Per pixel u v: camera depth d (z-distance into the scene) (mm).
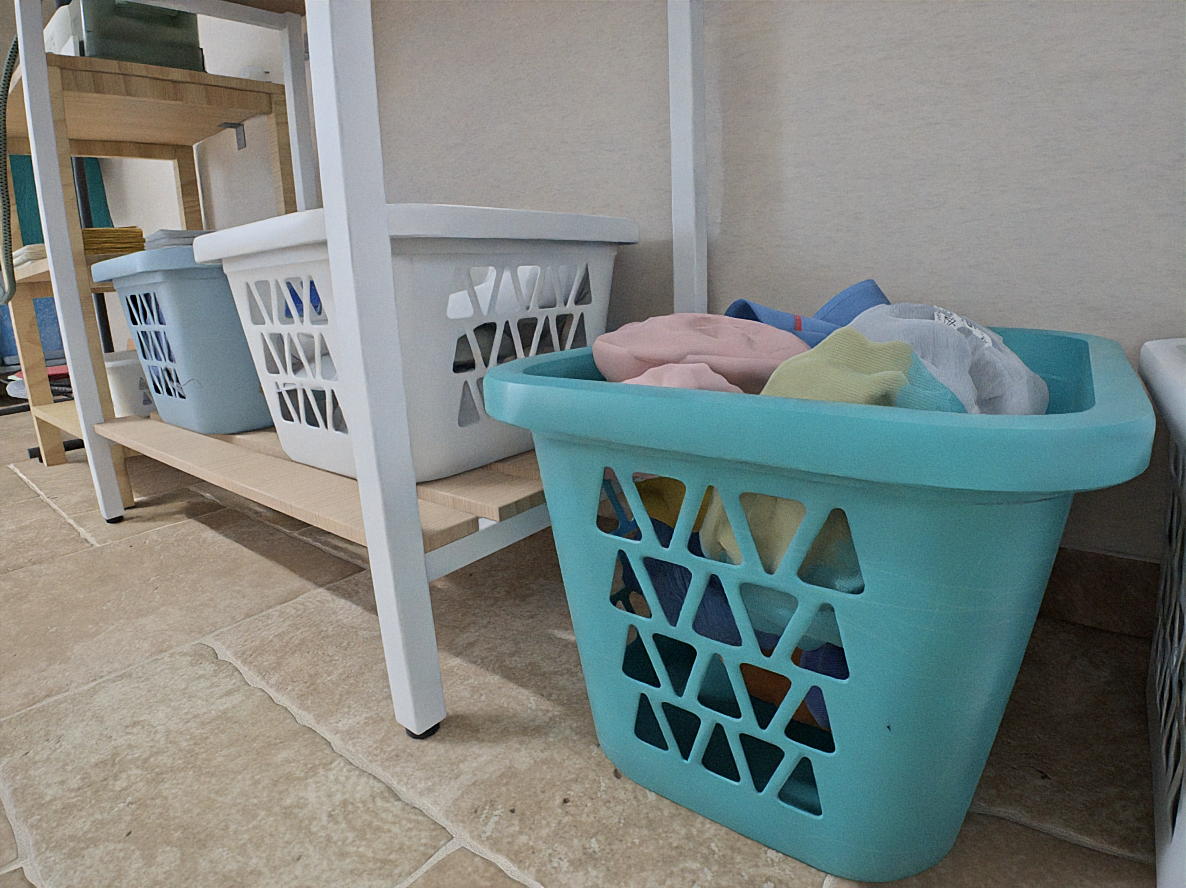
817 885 353
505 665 590
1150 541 552
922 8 567
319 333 555
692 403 283
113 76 947
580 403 320
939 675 281
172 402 860
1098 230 527
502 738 493
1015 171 556
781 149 683
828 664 343
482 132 936
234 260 607
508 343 718
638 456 338
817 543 300
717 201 742
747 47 677
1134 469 224
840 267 676
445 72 953
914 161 607
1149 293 514
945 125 582
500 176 934
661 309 822
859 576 295
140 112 1174
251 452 731
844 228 664
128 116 1189
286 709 530
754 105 689
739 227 734
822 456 250
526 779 449
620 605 693
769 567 319
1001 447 215
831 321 575
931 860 340
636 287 837
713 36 696
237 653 614
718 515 333
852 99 627
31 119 817
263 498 586
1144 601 555
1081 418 220
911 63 585
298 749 481
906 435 229
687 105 680
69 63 889
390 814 418
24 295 1267
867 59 608
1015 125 546
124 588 755
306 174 1166
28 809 404
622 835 398
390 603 459
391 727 507
